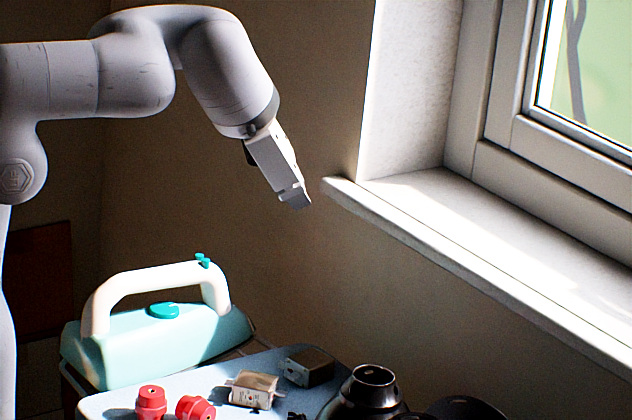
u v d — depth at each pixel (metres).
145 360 2.067
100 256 2.816
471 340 2.020
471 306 2.008
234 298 2.470
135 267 2.716
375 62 2.100
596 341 1.795
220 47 1.634
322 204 2.236
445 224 2.060
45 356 2.775
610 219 1.993
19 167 1.596
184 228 2.559
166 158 2.568
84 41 1.611
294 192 1.784
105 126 2.720
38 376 2.776
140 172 2.646
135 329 2.069
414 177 2.198
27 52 1.577
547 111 2.093
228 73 1.630
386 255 2.135
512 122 2.126
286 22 2.233
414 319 2.109
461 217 2.085
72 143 2.695
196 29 1.672
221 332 2.161
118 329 2.065
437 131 2.217
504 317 1.960
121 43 1.613
